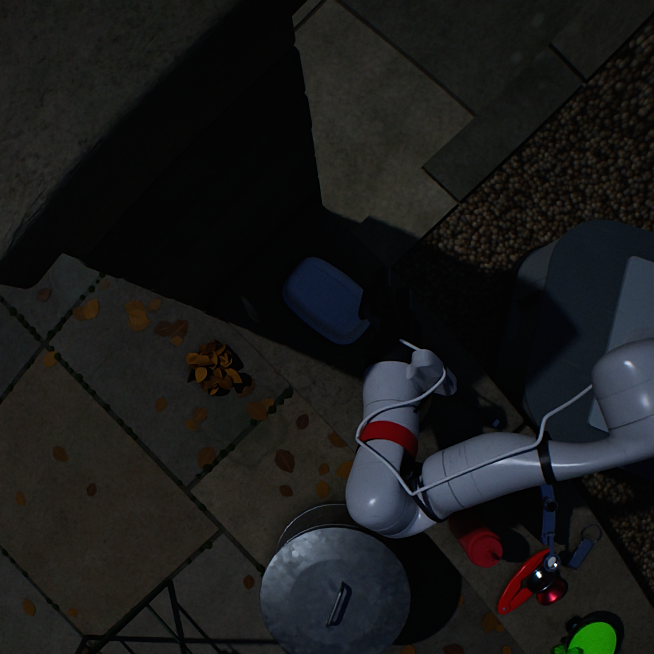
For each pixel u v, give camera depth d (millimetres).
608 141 995
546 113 1008
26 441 1682
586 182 1031
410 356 650
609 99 975
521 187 1081
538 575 858
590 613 859
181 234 599
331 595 1228
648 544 1191
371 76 1176
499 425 837
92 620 1775
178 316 1476
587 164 1020
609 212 1034
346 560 1204
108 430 1606
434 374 617
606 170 1012
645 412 399
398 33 1124
